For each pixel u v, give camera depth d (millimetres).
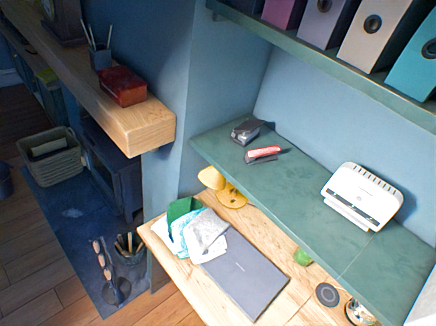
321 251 770
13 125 2507
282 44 587
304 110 1015
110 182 1909
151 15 840
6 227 1839
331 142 985
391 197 752
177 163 1102
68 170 2122
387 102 479
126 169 1613
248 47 921
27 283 1625
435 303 612
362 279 730
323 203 895
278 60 1014
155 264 1437
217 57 854
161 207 1434
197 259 1079
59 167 2041
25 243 1787
